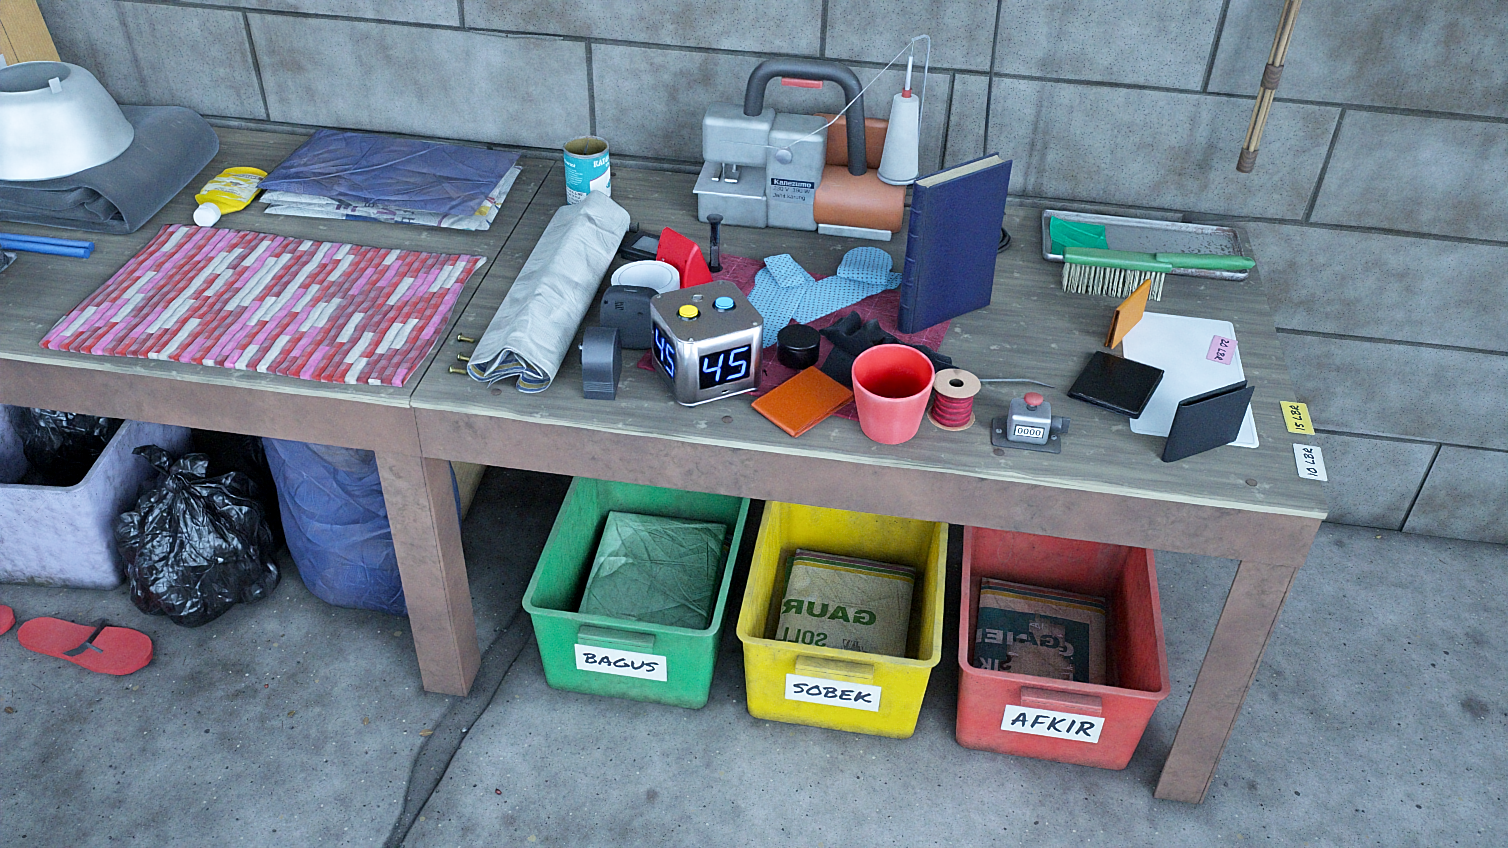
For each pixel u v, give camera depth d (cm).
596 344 167.8
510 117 224.5
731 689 214.5
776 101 214.6
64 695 209.8
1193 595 234.6
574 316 179.5
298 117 231.3
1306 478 162.6
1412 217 209.5
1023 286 197.0
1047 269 201.2
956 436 167.4
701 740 206.0
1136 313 186.8
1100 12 196.9
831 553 237.0
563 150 227.1
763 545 212.3
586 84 218.3
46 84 208.3
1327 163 206.2
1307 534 161.8
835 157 207.6
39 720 205.7
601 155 205.3
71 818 191.7
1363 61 195.3
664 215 211.5
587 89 218.9
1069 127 209.2
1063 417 165.0
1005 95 207.5
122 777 197.6
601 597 220.7
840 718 205.7
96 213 200.4
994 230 183.0
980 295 189.2
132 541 214.8
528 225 207.8
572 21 211.4
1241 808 198.6
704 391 168.8
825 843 191.7
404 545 191.0
